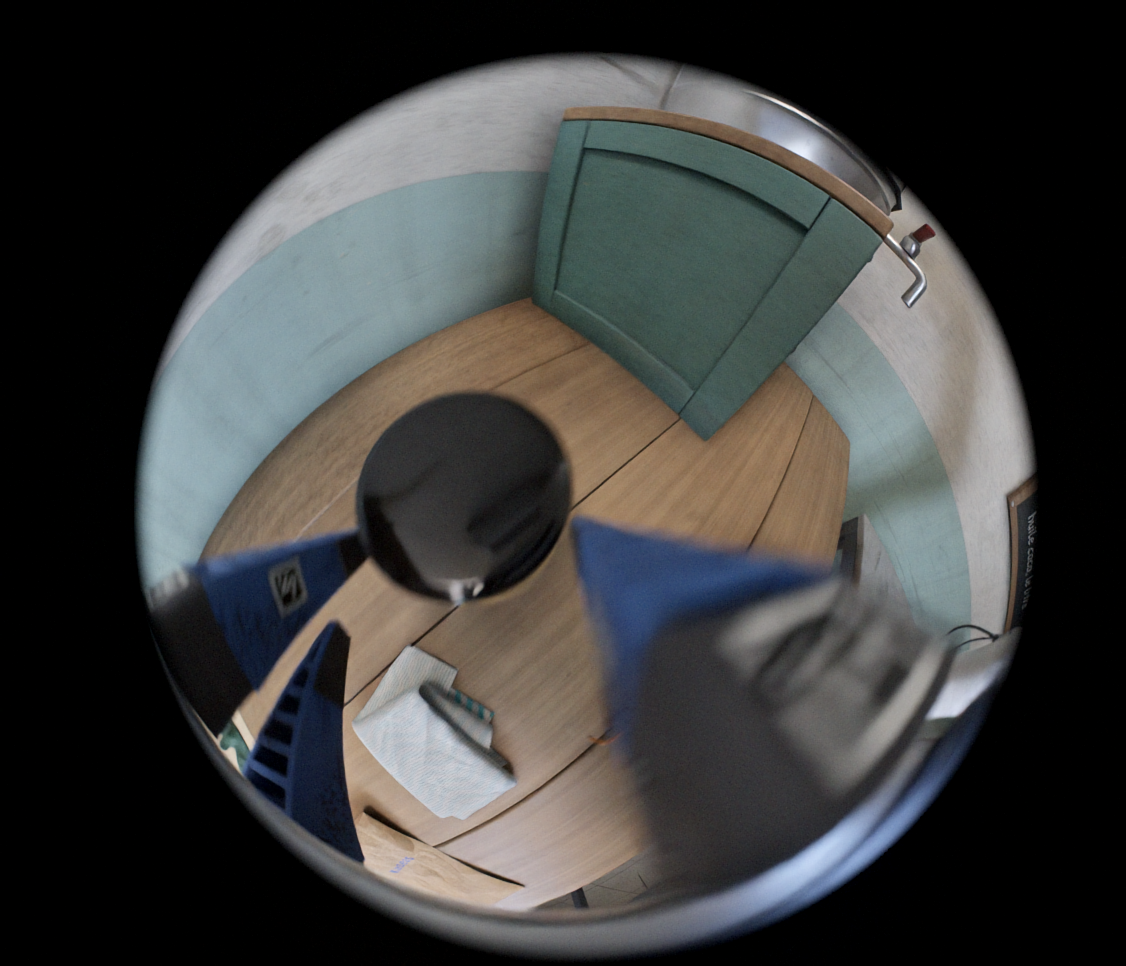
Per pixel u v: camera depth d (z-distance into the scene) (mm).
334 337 164
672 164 88
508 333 287
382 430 210
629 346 271
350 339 183
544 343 290
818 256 81
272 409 144
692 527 240
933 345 135
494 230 196
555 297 288
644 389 293
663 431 275
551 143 105
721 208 103
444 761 117
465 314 282
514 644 176
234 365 69
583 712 167
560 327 308
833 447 378
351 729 113
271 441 163
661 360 260
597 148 96
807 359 422
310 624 135
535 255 267
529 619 185
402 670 142
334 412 203
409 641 158
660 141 68
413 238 143
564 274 256
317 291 108
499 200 159
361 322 179
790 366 467
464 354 261
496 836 103
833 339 341
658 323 230
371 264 134
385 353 237
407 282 184
